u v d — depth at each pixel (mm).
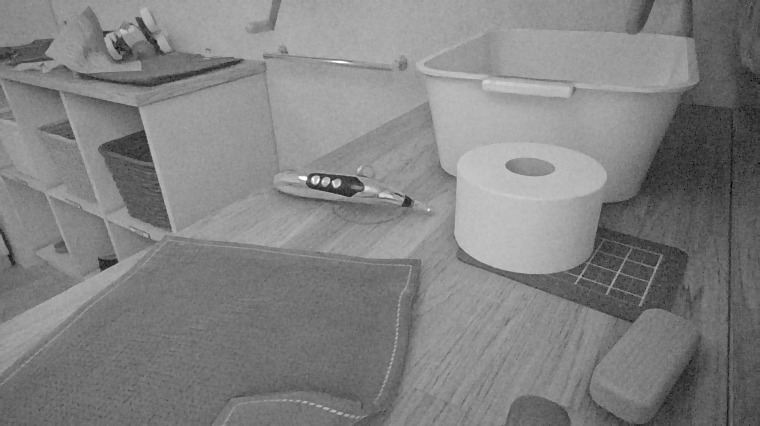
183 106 1239
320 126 1419
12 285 2007
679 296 397
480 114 547
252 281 429
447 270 441
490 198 411
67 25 1261
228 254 469
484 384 324
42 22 1935
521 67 818
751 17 372
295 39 1336
